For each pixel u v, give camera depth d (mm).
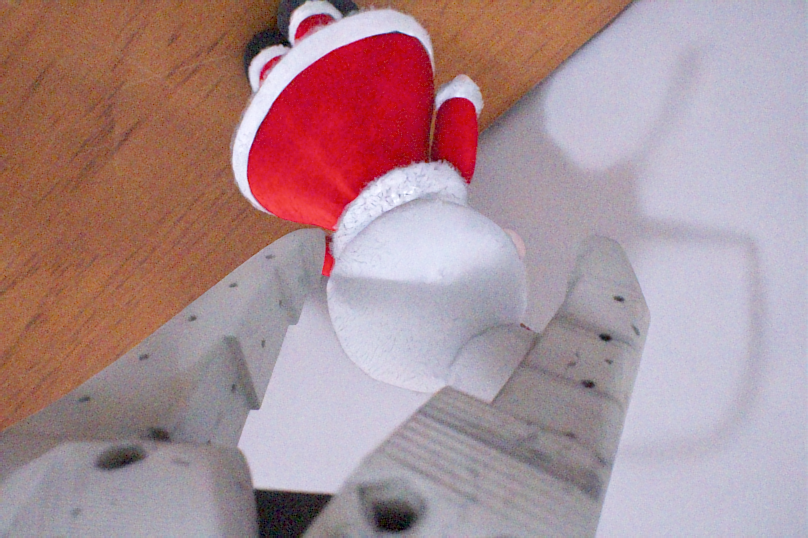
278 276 107
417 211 114
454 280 106
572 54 277
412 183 126
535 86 282
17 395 267
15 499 55
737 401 191
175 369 83
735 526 180
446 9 216
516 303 114
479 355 102
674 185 228
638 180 237
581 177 251
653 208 229
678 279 215
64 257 225
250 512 53
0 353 246
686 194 224
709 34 242
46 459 58
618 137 248
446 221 111
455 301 107
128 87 190
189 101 201
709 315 205
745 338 196
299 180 146
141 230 231
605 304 88
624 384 76
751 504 179
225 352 89
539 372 77
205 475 53
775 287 197
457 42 228
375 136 138
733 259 207
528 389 75
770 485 179
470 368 102
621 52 263
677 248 219
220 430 88
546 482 50
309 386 292
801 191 203
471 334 109
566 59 278
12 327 239
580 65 272
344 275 115
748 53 231
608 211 239
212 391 85
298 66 147
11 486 59
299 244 113
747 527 178
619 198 238
